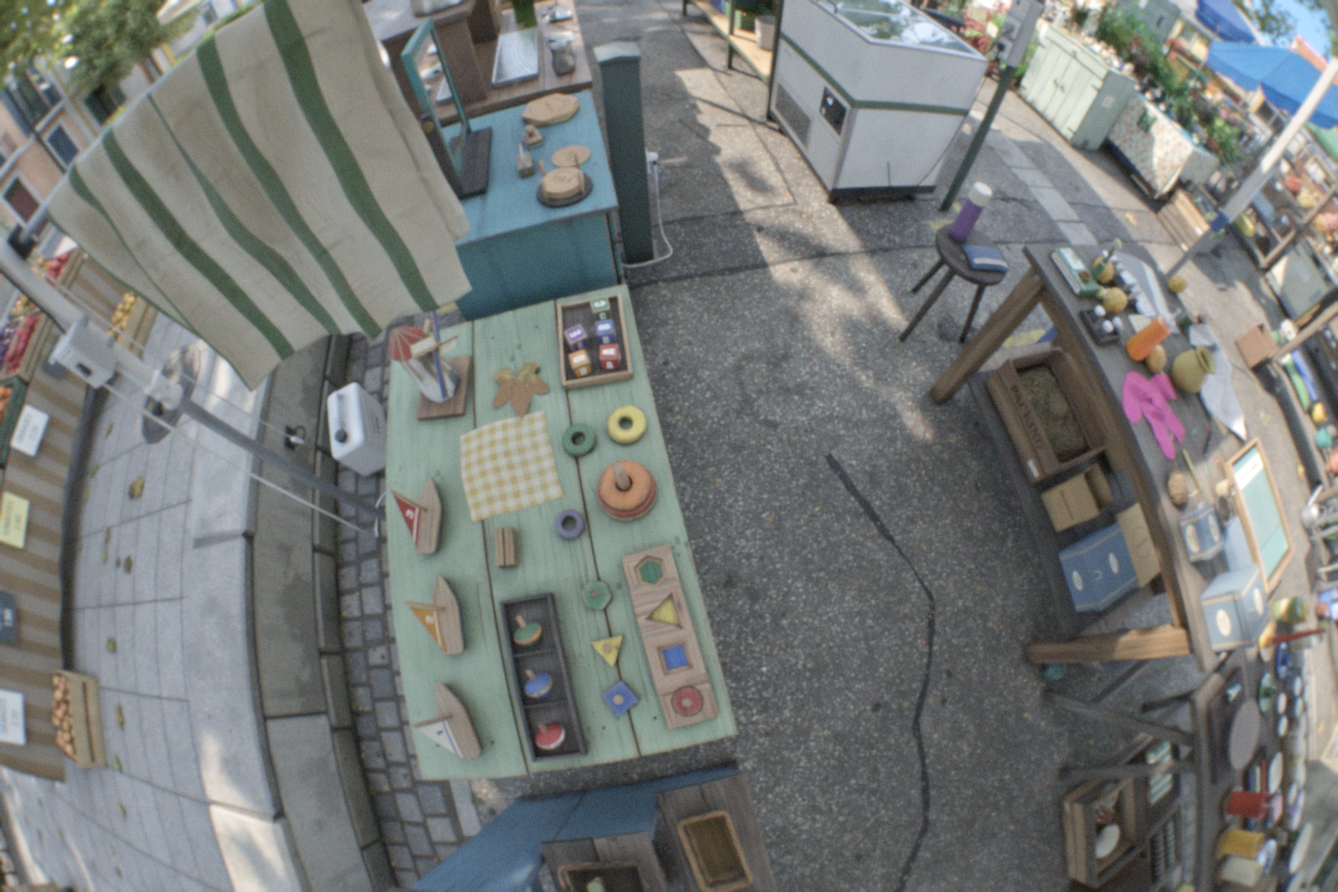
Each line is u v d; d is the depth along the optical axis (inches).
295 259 20.42
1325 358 72.07
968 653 53.46
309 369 59.19
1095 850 32.99
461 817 44.31
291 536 48.50
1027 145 104.22
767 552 59.45
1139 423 32.35
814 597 57.12
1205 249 91.83
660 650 30.87
